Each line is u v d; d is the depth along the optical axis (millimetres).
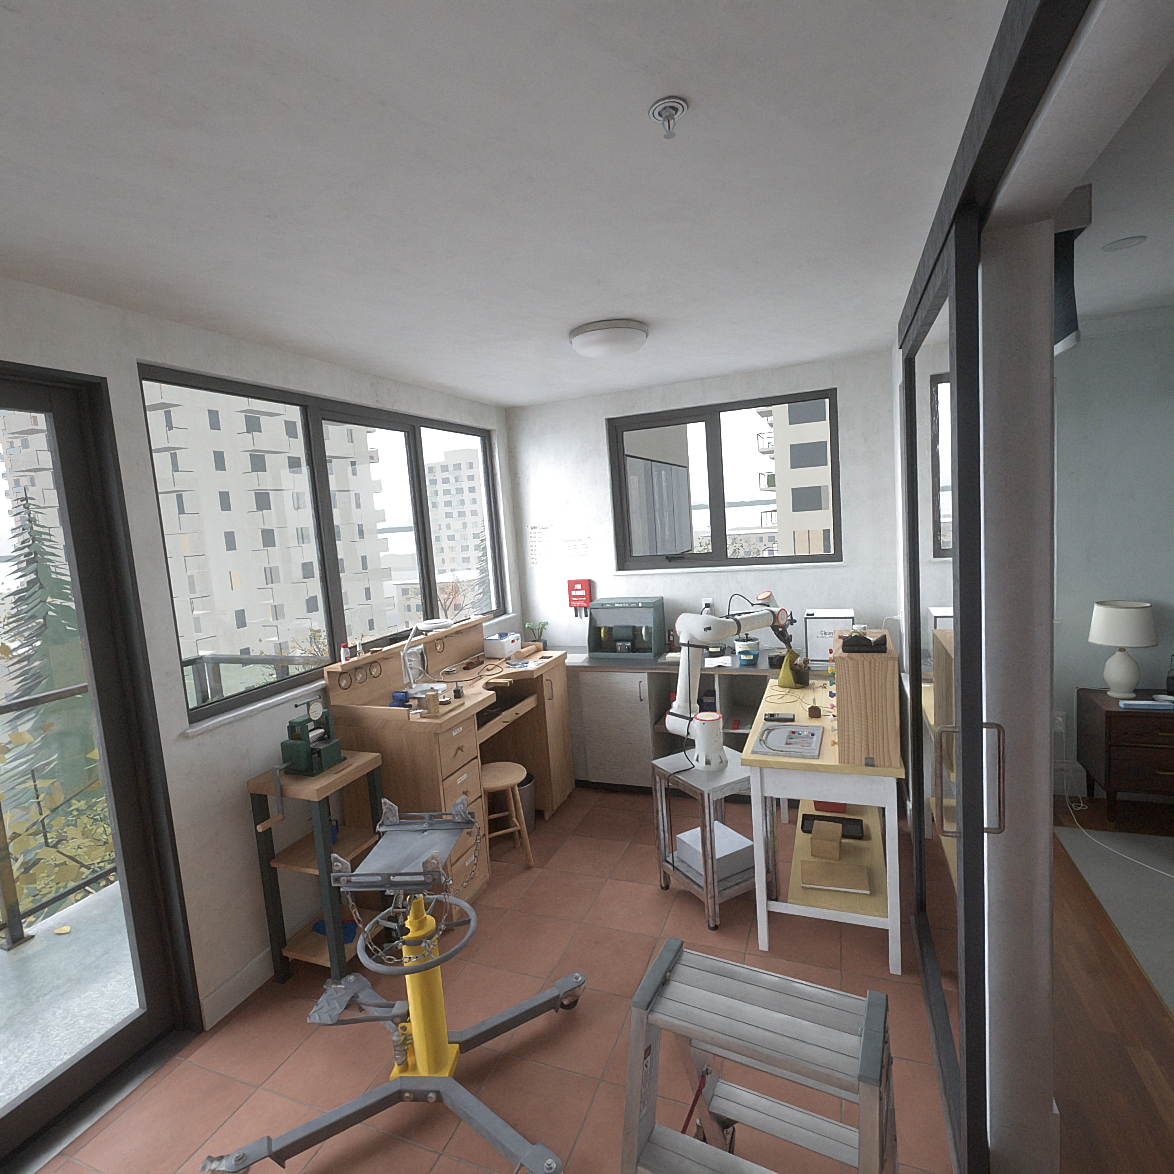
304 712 2663
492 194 1502
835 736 2457
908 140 1405
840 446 3613
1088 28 751
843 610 3539
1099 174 1629
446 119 1213
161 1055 2109
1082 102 887
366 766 2456
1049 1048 1475
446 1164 1682
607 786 3892
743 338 2975
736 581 3923
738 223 1755
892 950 2223
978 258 1352
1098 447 3182
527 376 3423
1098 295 2709
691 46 1069
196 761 2215
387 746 2661
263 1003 2317
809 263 2092
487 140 1289
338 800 2826
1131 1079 1776
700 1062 1434
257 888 2426
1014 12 777
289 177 1368
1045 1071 1473
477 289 2102
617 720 3747
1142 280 2546
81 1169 1743
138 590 2054
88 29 942
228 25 954
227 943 2303
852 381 3550
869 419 3542
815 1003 1171
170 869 2137
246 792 2395
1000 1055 1505
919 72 1180
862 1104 990
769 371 3702
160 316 2130
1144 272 2447
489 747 3639
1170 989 2074
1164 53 797
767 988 1216
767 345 3141
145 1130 1846
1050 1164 1505
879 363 3490
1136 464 3135
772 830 2645
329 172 1360
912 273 2262
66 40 959
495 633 4146
